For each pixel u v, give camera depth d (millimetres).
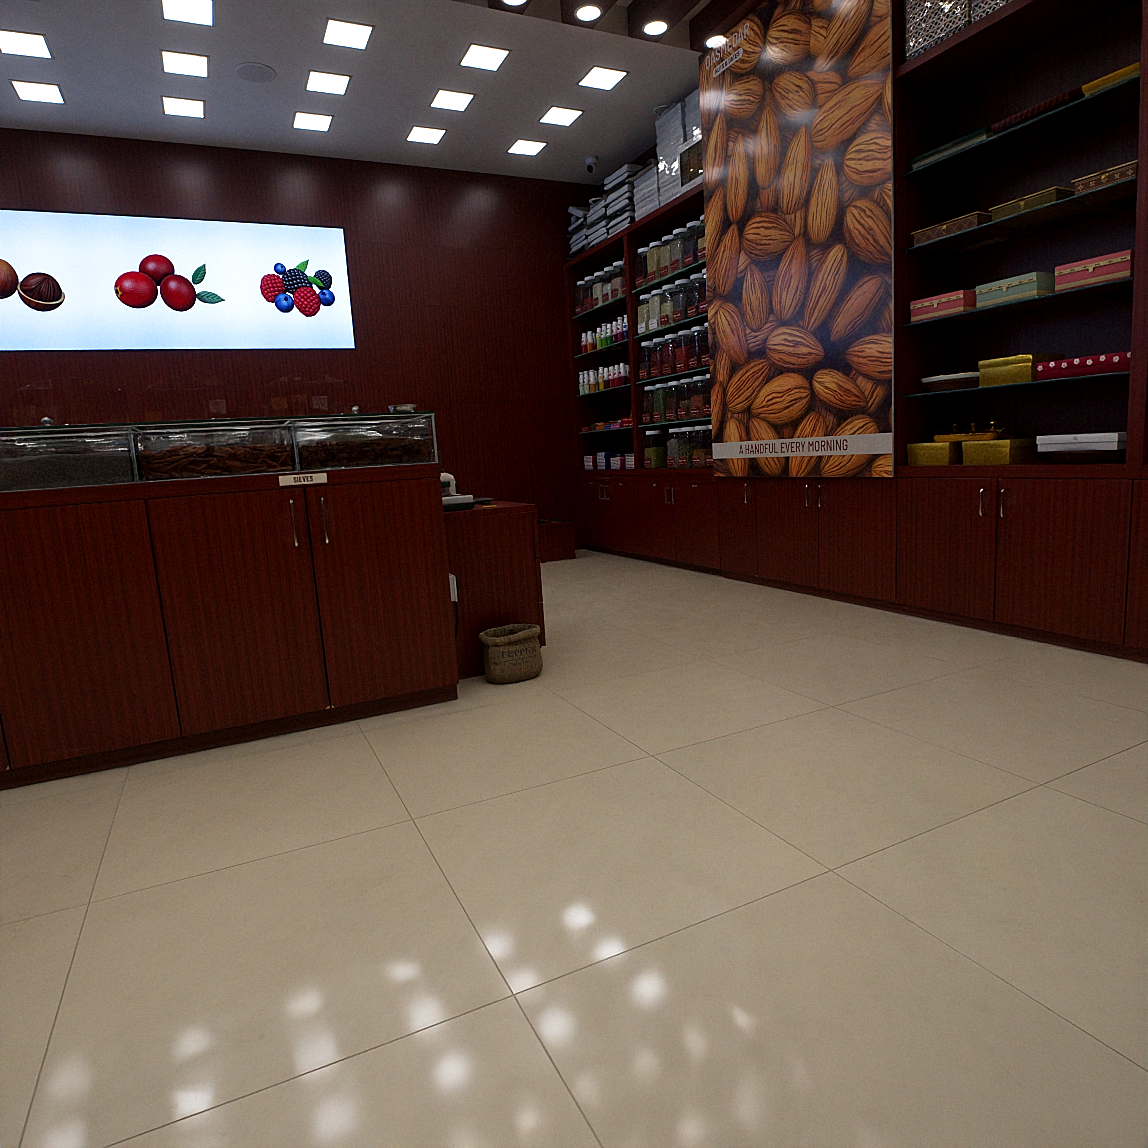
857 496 3302
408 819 1624
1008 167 2838
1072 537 2471
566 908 1270
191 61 3555
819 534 3545
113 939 1250
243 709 2103
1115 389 2601
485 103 4223
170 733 2026
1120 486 2315
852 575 3388
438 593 2314
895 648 2686
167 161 4424
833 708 2130
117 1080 948
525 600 2714
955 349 3150
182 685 2026
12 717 1859
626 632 3173
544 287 5572
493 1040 987
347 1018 1041
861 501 3285
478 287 5353
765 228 3566
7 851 1574
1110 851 1324
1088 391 2685
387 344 5123
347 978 1125
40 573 1850
